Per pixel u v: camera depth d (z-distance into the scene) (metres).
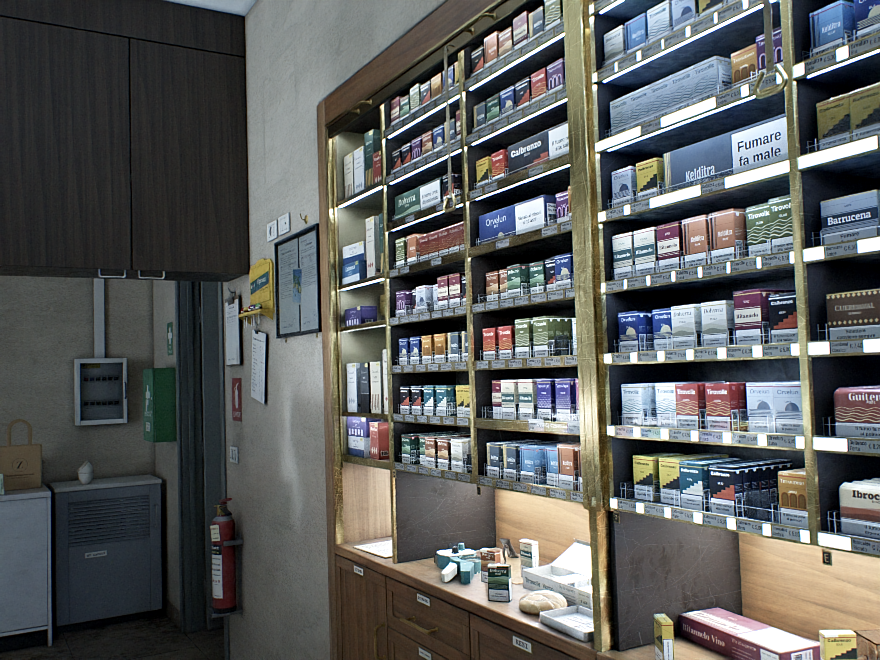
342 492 2.824
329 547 2.842
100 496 4.955
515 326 1.983
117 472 5.355
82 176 3.347
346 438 2.847
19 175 3.231
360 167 2.772
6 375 5.066
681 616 1.723
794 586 1.715
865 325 1.216
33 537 4.585
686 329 1.516
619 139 1.636
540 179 1.935
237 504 3.853
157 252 3.478
